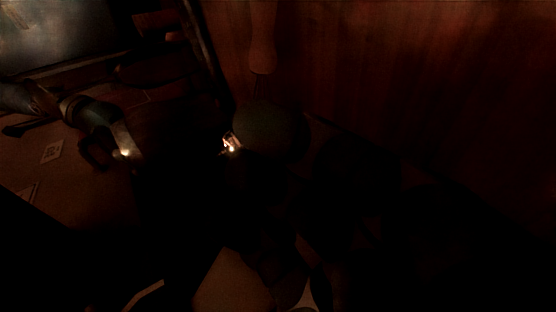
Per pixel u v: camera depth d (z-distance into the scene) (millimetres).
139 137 311
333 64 129
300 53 147
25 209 346
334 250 81
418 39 87
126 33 2159
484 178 92
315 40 131
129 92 828
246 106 74
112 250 372
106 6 1963
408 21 86
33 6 1672
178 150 341
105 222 434
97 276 344
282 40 156
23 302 257
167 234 391
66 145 734
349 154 69
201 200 448
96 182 545
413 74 95
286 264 93
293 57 155
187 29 263
